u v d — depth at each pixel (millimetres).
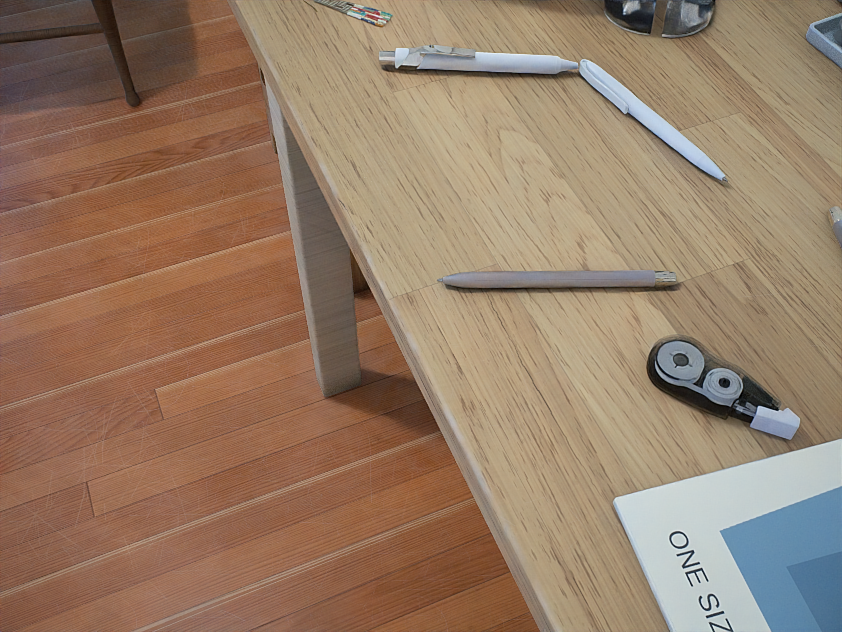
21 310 1472
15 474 1296
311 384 1385
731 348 514
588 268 550
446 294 538
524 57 651
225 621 1170
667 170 600
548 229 569
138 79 1818
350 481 1287
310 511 1260
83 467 1302
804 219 573
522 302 534
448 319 527
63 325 1453
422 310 531
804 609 420
